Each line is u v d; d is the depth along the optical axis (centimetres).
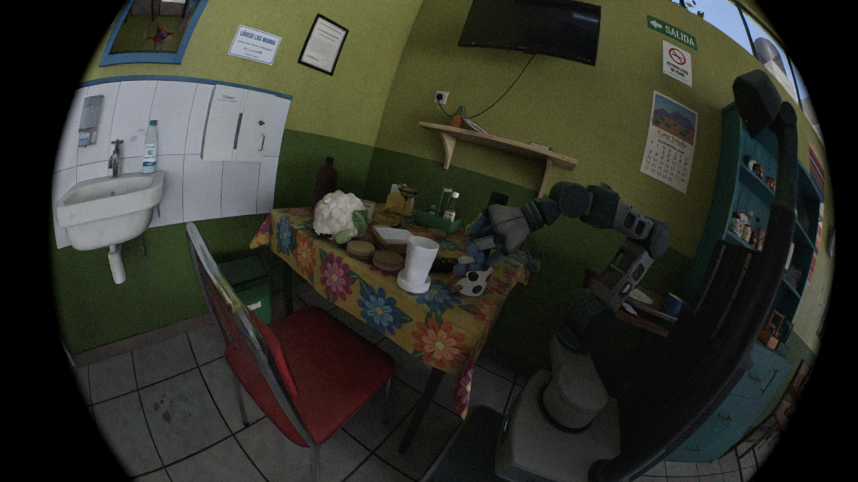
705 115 60.2
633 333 96.9
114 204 17.7
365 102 132.3
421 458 67.1
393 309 48.4
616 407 39.6
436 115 132.4
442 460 51.0
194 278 72.5
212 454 30.6
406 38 131.2
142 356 37.5
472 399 103.4
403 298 47.1
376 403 87.8
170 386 40.0
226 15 37.9
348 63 107.0
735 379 12.3
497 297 58.3
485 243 43.8
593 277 105.9
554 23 77.1
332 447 60.5
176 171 52.8
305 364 51.4
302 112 99.2
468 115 123.7
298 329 62.0
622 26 70.9
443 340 43.5
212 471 24.5
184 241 64.7
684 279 80.4
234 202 84.5
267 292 90.2
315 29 78.3
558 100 100.4
